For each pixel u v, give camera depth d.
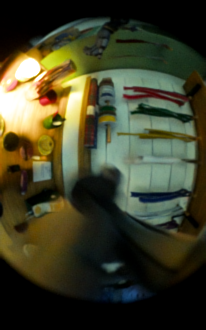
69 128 0.439
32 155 0.287
